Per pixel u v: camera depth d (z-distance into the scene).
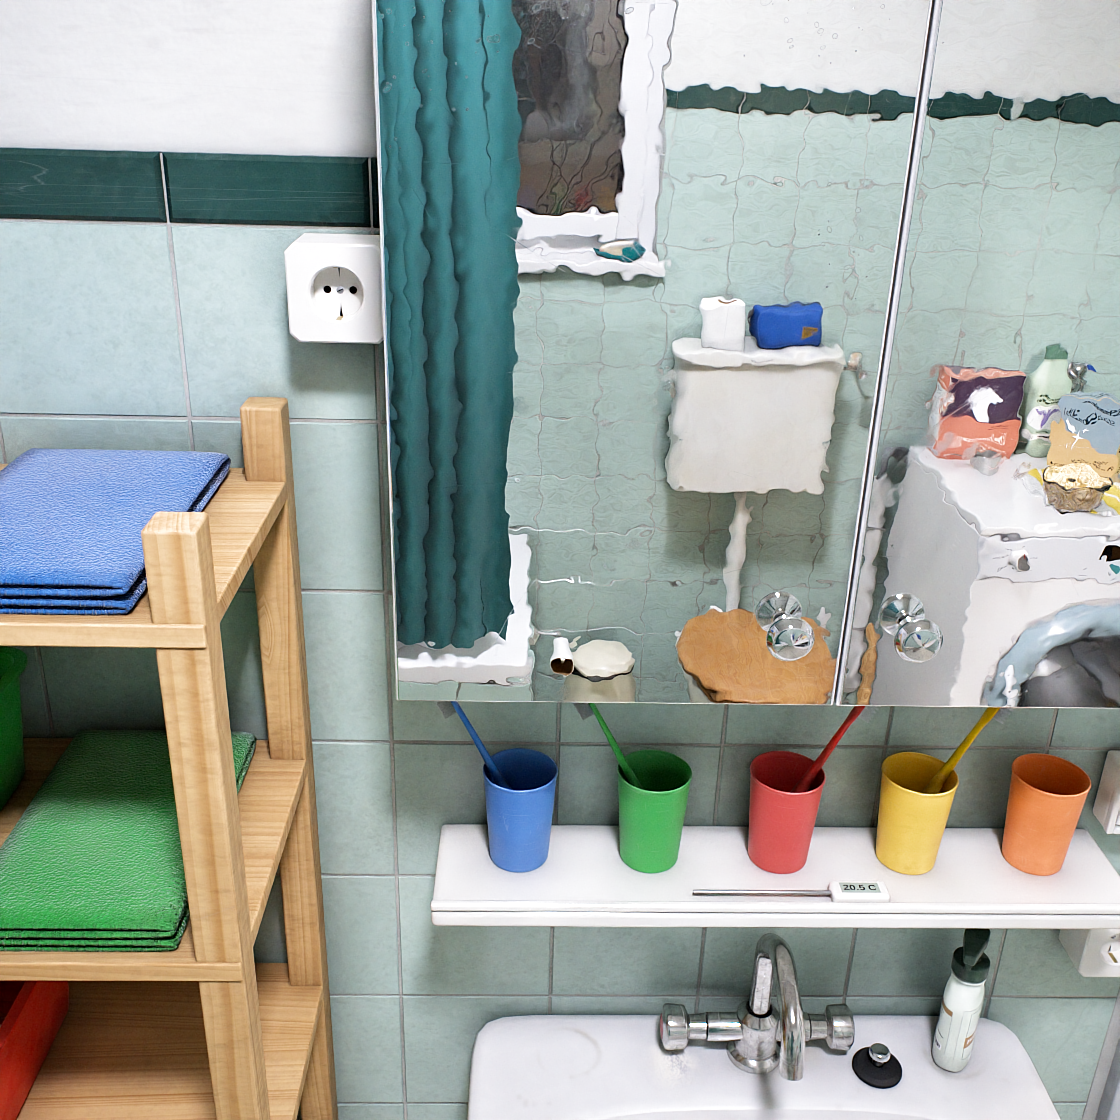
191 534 0.662
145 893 0.817
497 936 1.147
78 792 0.922
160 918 0.795
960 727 1.062
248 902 0.844
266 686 0.982
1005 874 1.040
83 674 1.017
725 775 1.077
